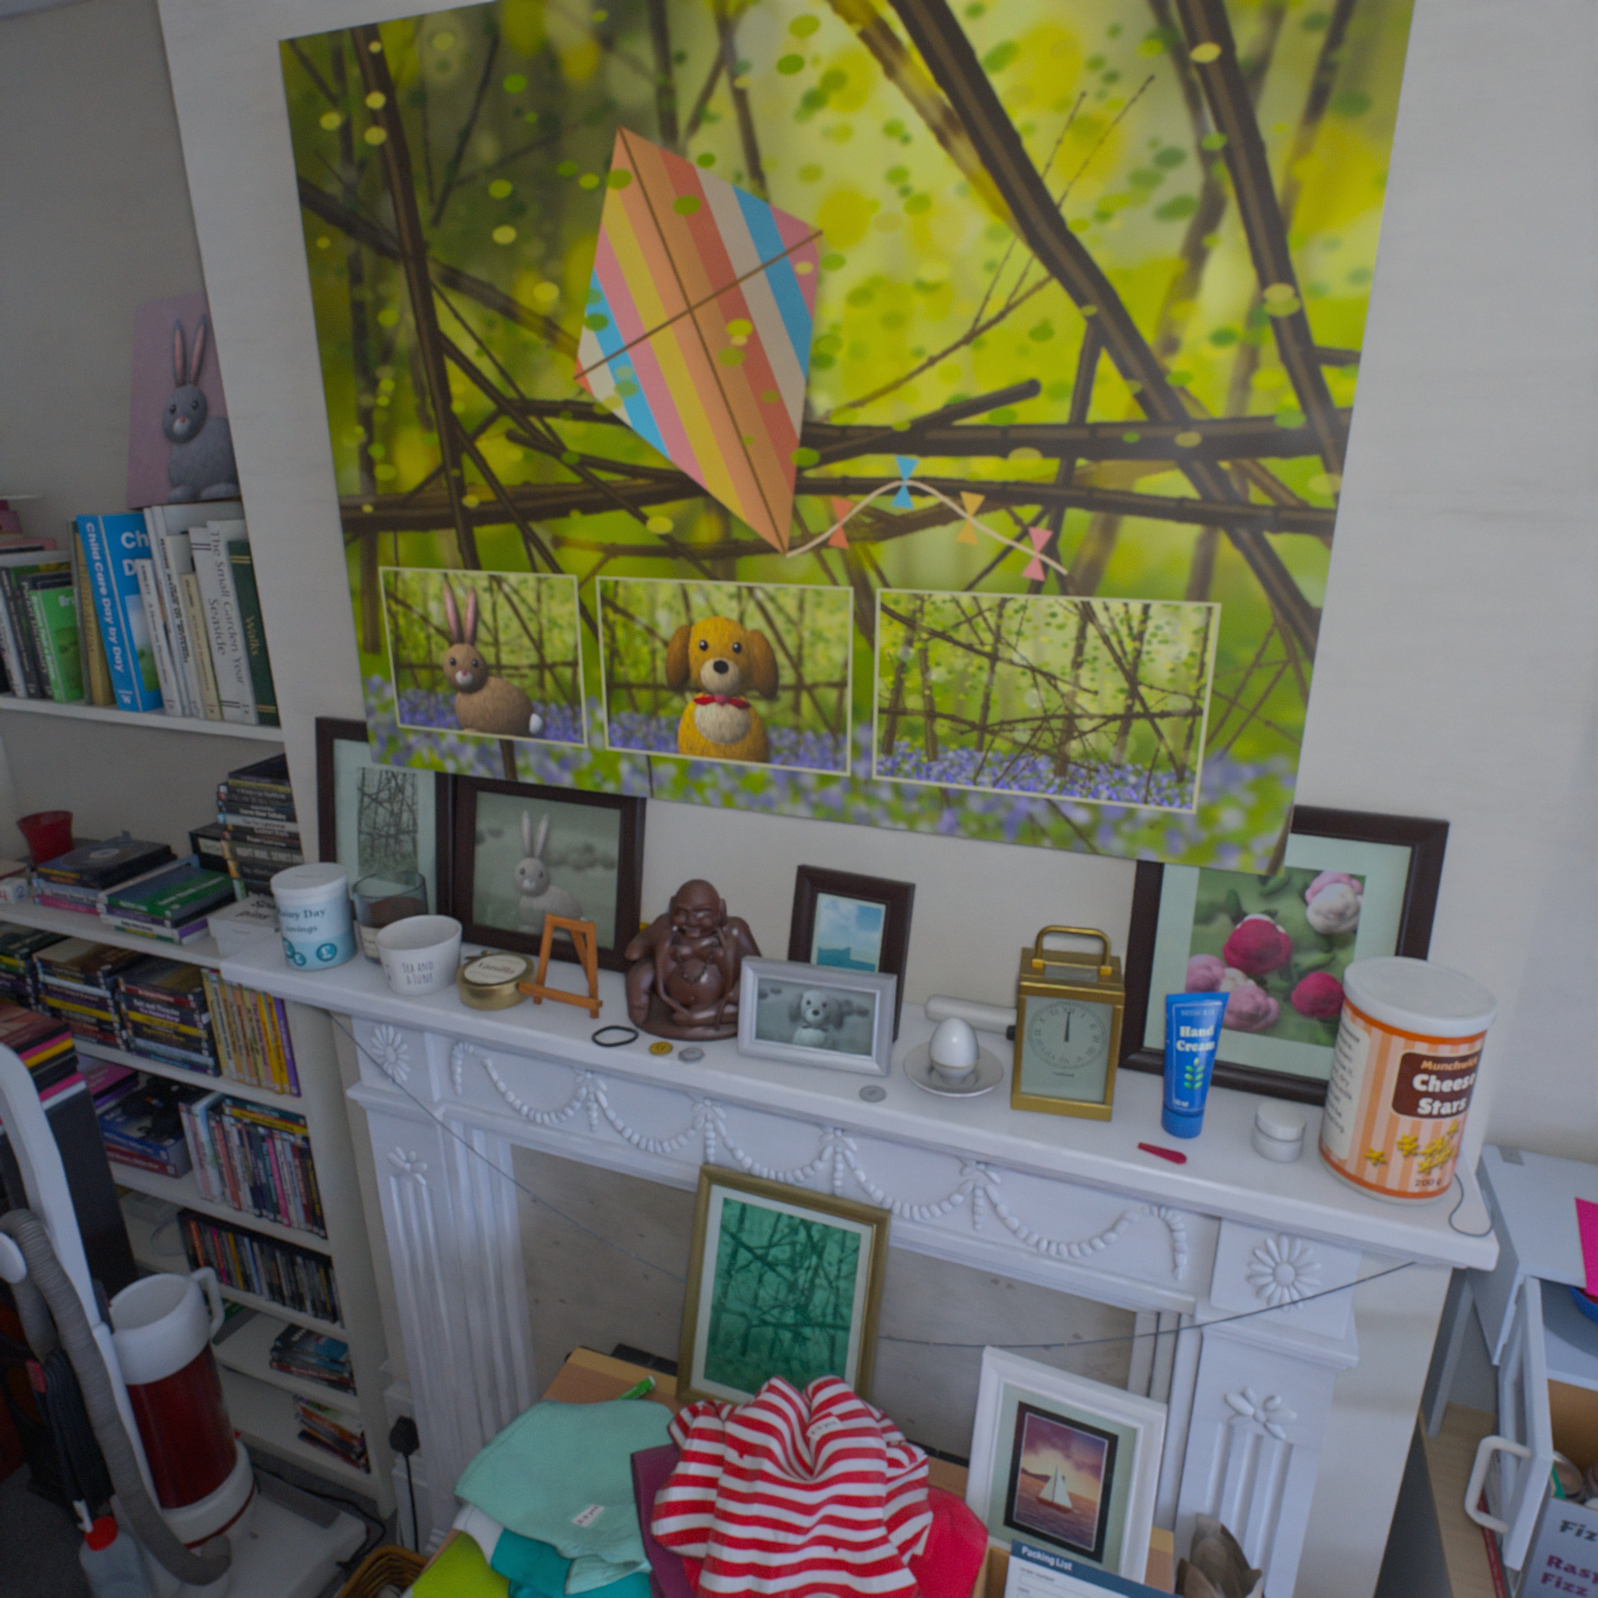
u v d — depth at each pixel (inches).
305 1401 72.97
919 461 34.36
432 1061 50.58
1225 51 28.32
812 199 33.25
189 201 57.94
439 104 36.87
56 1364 53.86
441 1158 52.10
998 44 30.20
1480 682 32.12
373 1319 67.46
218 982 61.12
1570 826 42.72
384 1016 44.47
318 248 40.31
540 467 39.52
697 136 33.98
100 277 61.81
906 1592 34.87
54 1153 52.06
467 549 41.76
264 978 45.74
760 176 33.62
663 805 44.43
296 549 47.50
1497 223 28.69
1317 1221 31.35
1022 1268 41.54
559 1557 37.38
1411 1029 29.55
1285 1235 36.84
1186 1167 32.96
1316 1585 44.30
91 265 61.78
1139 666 33.68
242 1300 69.65
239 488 57.11
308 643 48.93
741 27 32.57
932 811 37.71
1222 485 31.33
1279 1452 39.81
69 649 61.61
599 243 36.20
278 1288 68.24
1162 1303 39.69
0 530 69.07
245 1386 78.24
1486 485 30.56
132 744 73.24
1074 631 34.11
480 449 40.24
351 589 44.46
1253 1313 35.94
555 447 39.05
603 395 37.75
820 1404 38.61
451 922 45.40
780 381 35.28
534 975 43.52
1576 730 31.59
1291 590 31.46
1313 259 28.93
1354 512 31.98
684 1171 46.60
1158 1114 35.57
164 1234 75.16
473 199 37.42
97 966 65.43
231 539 53.63
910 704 36.86
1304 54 27.73
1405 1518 51.23
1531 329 29.11
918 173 31.92
